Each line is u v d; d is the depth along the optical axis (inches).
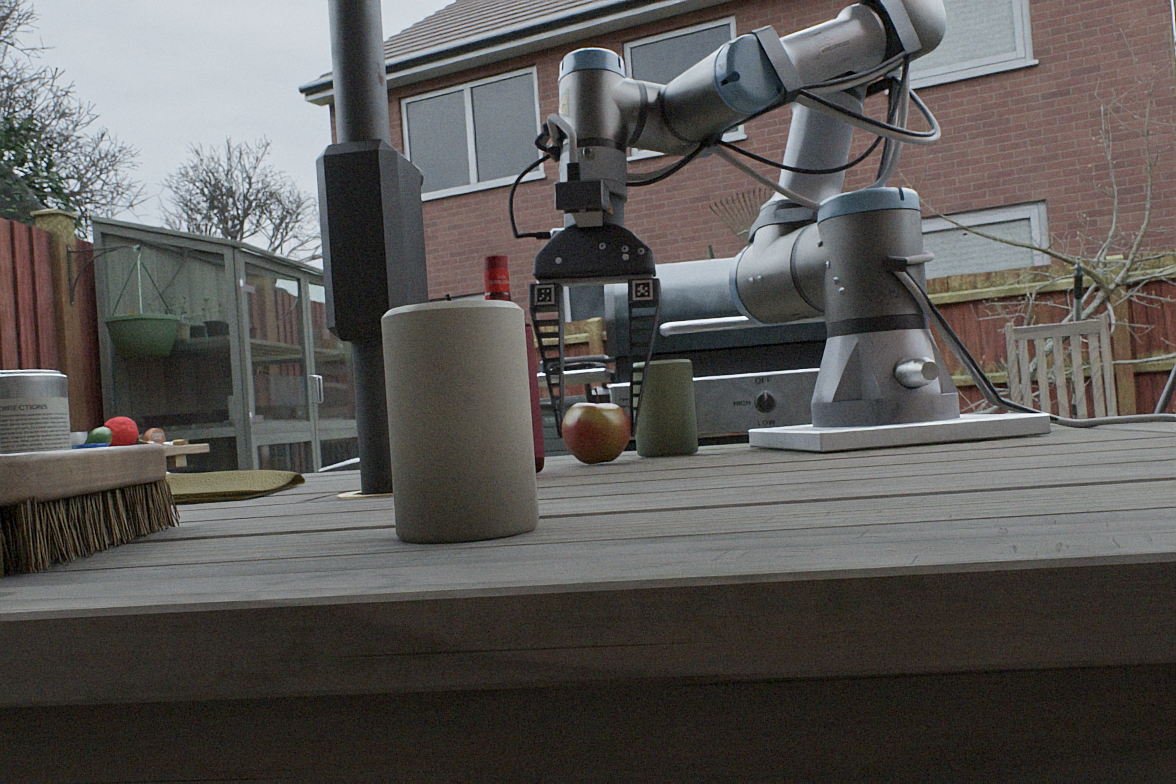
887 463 25.18
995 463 22.63
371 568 12.99
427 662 10.81
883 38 36.14
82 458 16.67
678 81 35.69
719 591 10.41
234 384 155.92
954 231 347.11
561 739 12.75
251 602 11.14
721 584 10.41
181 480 34.10
